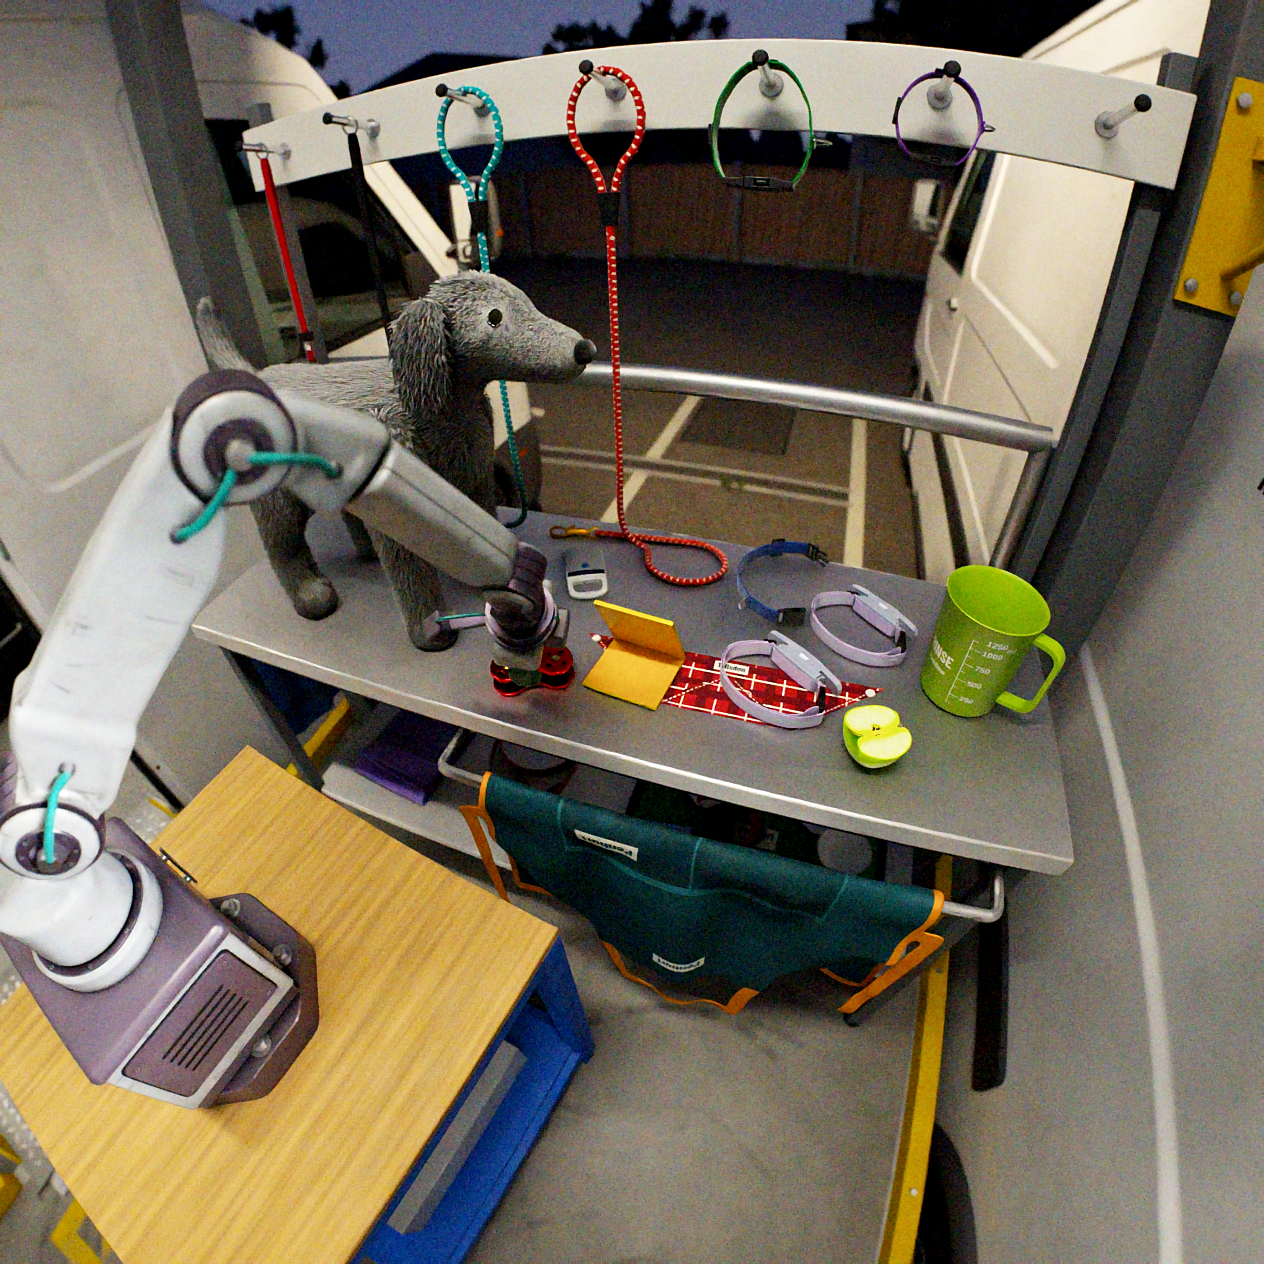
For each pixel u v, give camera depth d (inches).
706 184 391.83
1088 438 24.93
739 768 26.03
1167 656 27.53
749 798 25.51
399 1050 20.41
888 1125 36.55
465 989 22.33
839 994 44.92
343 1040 20.60
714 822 45.53
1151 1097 17.95
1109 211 39.77
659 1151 37.06
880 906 22.98
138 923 14.98
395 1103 18.87
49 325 36.53
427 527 15.27
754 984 33.62
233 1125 17.69
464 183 25.80
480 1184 31.55
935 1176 34.82
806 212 381.31
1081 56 44.68
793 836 44.08
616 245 446.59
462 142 25.82
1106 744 32.14
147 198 40.76
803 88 19.79
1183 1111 16.16
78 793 12.42
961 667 25.37
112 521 10.59
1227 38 11.83
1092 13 41.37
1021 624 25.88
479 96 22.63
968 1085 35.31
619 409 31.82
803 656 29.60
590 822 26.70
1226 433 24.05
